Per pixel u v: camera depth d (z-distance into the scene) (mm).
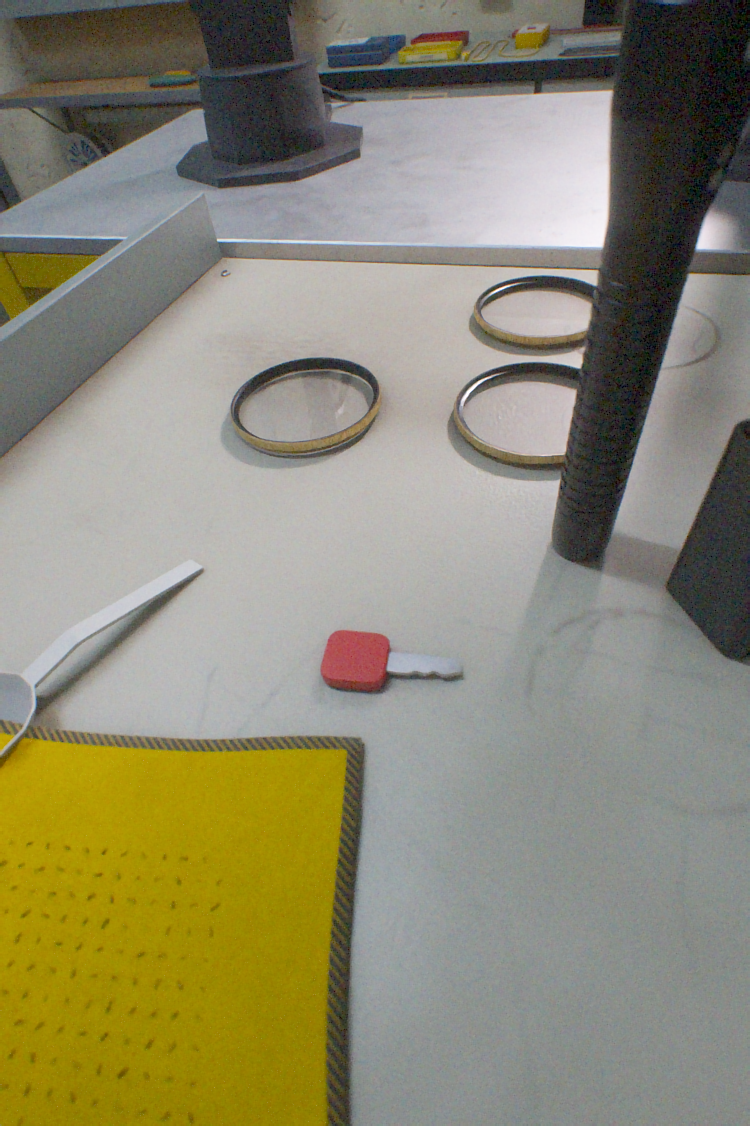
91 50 1781
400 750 197
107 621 230
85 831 184
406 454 300
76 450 330
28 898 173
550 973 153
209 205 575
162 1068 144
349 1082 143
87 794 191
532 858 171
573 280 395
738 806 176
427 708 206
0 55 1869
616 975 152
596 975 152
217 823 182
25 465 325
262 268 475
